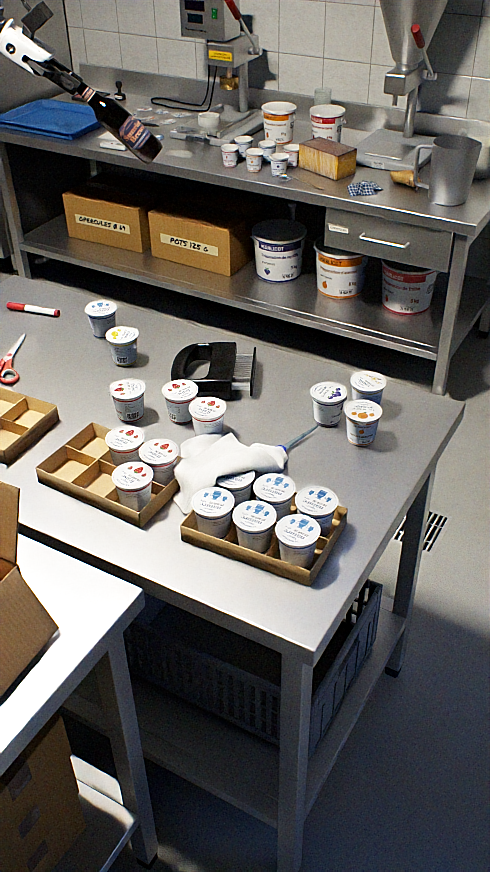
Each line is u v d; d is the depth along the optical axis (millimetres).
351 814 1876
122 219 3551
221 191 3840
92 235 3683
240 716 1753
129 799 1605
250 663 1884
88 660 1195
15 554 1166
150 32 3570
